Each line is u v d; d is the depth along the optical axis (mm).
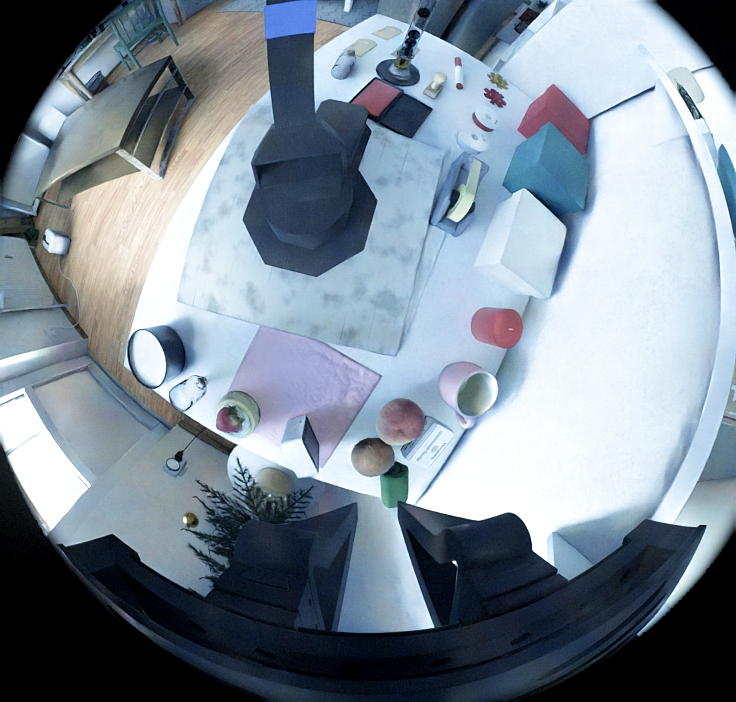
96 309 799
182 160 896
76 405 481
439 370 454
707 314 132
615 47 167
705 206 134
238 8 731
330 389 413
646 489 128
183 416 980
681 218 188
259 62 918
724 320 52
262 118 338
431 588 51
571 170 364
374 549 491
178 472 643
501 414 437
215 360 366
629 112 301
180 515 493
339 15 972
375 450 374
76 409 467
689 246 173
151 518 379
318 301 385
